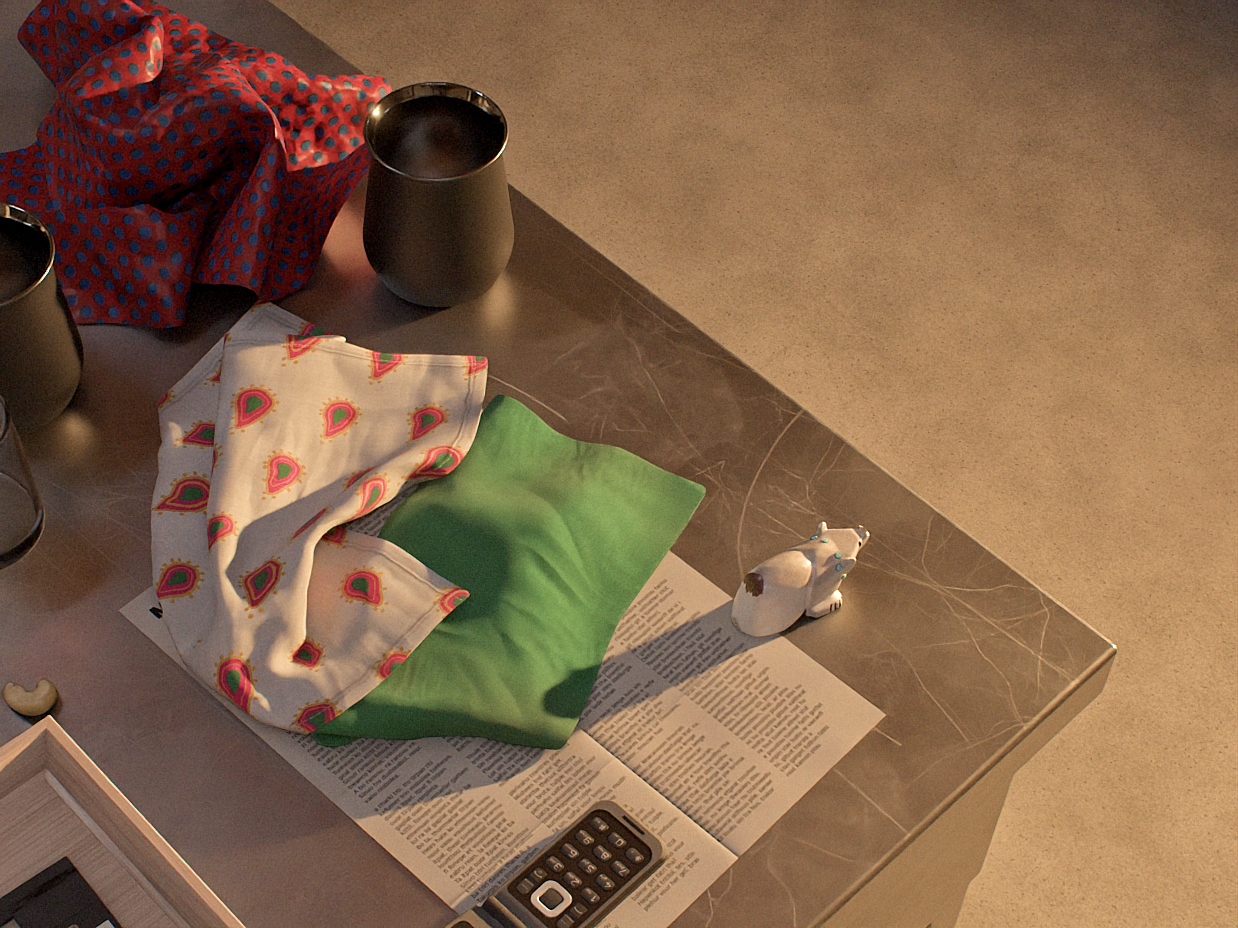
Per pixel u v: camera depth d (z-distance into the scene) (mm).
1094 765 2041
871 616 1087
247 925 970
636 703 1049
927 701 1057
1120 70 2648
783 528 1119
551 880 981
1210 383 2341
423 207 1138
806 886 993
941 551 1114
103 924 957
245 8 1349
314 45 1331
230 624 1026
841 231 2459
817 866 1000
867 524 1122
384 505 1116
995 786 1065
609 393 1170
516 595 1057
